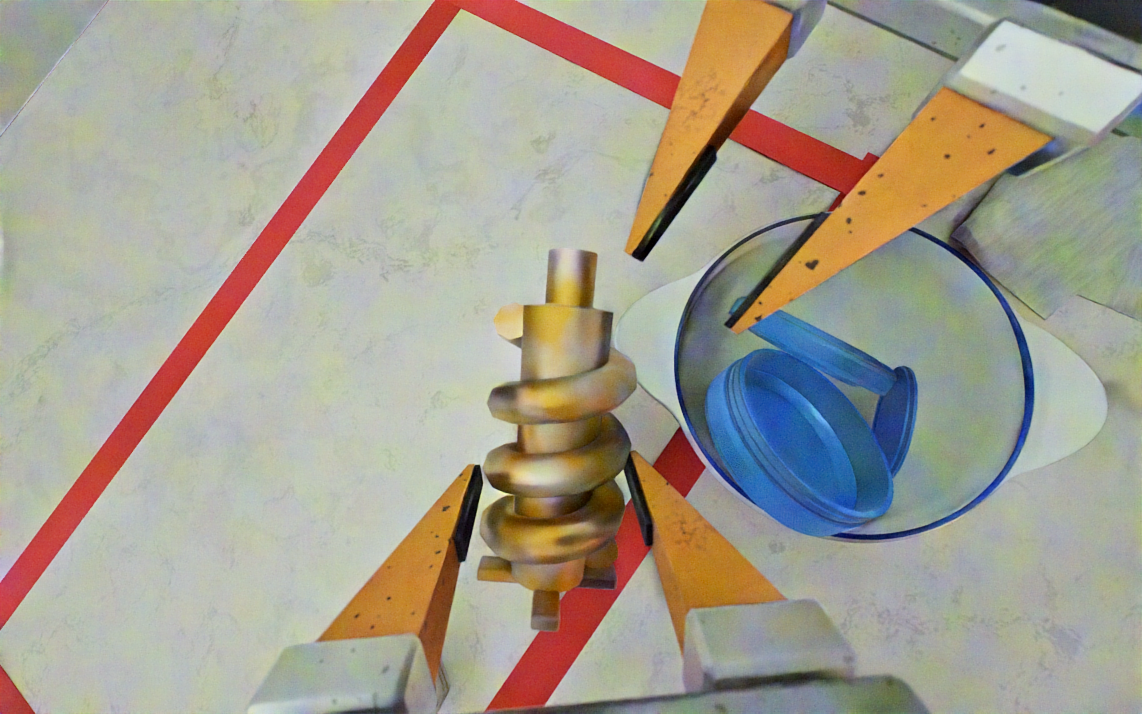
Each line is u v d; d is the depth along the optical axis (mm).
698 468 214
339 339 257
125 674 242
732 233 232
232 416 260
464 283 251
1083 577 183
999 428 150
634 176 246
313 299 265
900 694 55
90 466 269
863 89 234
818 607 73
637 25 263
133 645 244
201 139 301
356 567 232
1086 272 201
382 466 240
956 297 164
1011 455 142
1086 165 207
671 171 99
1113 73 65
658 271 235
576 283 115
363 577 231
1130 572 181
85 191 309
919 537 195
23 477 275
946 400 175
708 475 213
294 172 284
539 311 111
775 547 203
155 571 250
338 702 65
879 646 190
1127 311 197
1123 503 186
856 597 195
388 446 241
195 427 262
